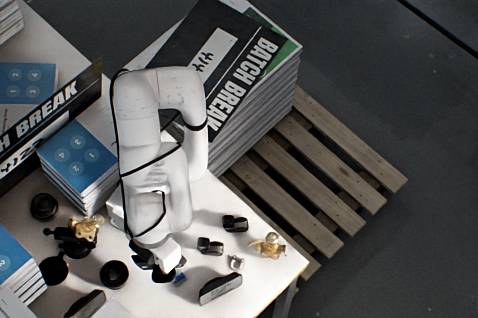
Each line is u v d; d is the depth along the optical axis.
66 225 2.195
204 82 2.780
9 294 1.913
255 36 2.858
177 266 1.990
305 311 3.056
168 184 1.797
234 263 2.177
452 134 3.362
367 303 3.078
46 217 2.183
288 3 3.565
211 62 2.811
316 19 3.541
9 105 2.278
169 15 3.515
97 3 3.521
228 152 2.971
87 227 2.067
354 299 3.082
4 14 2.312
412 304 3.085
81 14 3.496
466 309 3.087
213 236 2.202
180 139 2.772
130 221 1.800
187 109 1.865
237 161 3.116
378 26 3.542
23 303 1.907
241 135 2.976
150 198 1.801
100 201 2.193
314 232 3.023
